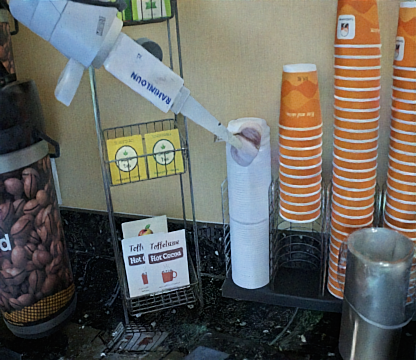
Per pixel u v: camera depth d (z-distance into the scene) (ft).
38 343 2.245
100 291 2.729
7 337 2.297
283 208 2.239
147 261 2.486
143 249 2.476
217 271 2.857
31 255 1.967
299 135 2.040
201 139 2.648
